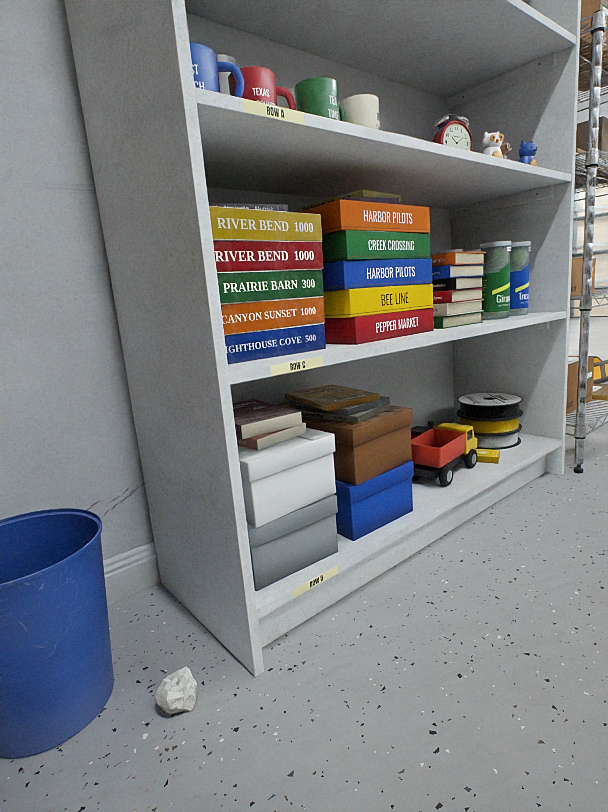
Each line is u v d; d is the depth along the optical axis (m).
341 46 1.172
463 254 1.168
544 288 1.447
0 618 0.622
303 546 0.889
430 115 1.511
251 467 0.787
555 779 0.597
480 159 1.046
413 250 1.035
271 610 0.809
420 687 0.753
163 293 0.777
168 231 0.719
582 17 1.374
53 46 0.864
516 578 1.010
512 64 1.345
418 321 1.076
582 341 1.439
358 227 0.924
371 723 0.697
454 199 1.457
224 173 0.965
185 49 0.606
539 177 1.249
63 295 0.921
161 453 0.932
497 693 0.730
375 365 1.481
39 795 0.632
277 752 0.664
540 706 0.701
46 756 0.688
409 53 1.235
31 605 0.638
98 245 0.951
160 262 0.762
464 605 0.938
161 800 0.612
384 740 0.668
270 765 0.646
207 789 0.621
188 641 0.902
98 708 0.750
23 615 0.635
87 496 0.993
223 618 0.857
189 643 0.896
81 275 0.938
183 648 0.884
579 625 0.858
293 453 0.843
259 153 0.857
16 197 0.855
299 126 0.741
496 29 1.154
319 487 0.900
